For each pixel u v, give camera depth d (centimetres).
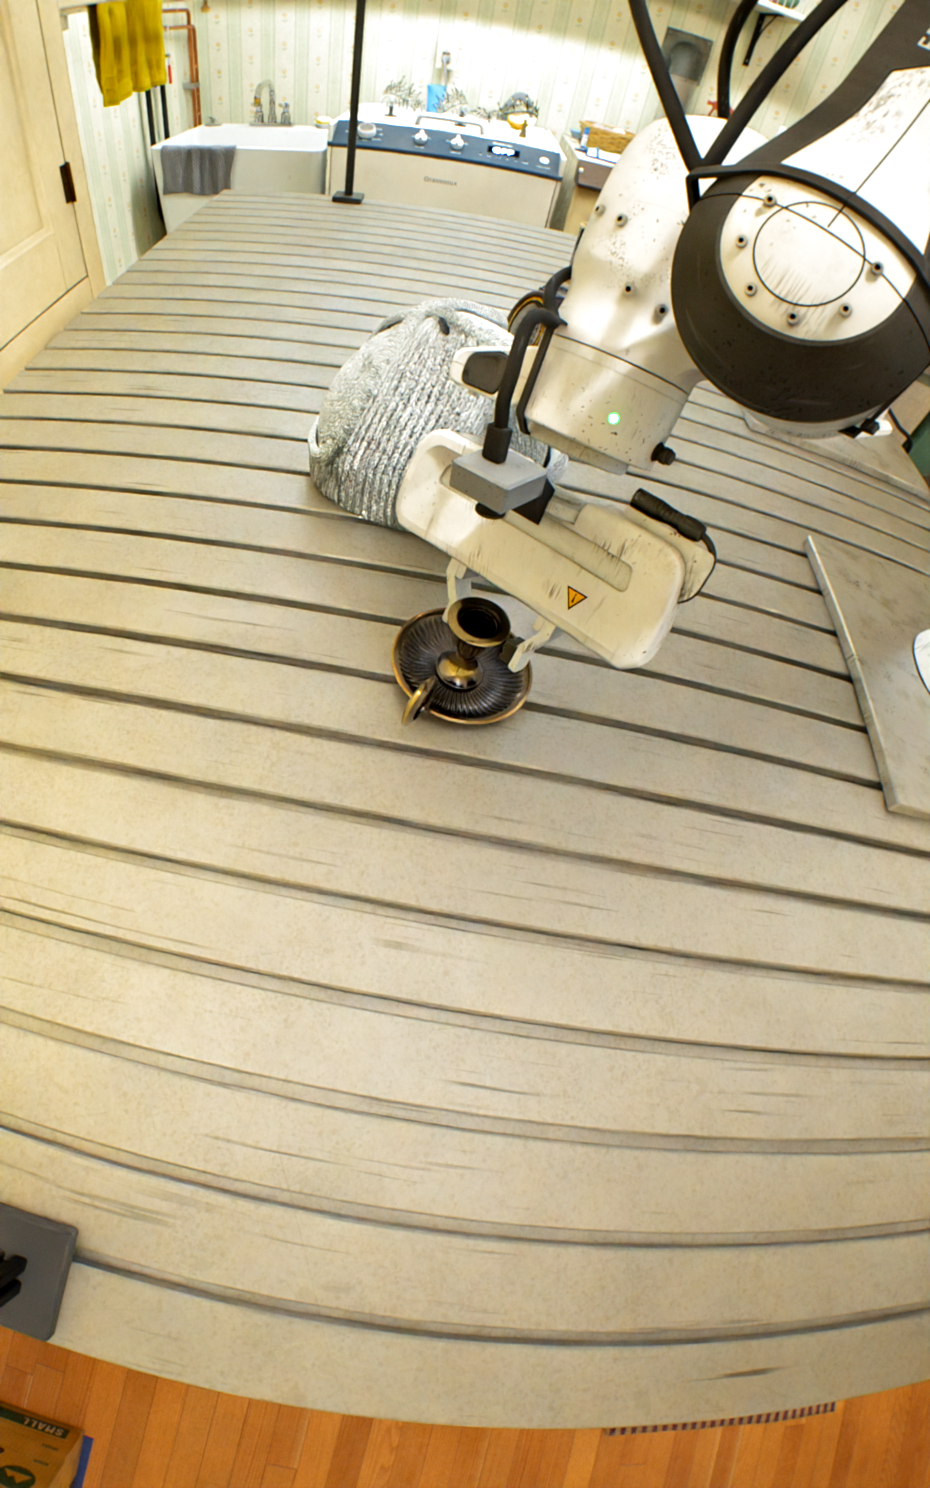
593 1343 24.2
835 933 34.1
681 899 35.2
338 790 38.1
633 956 34.7
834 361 14.0
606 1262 25.8
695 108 133.3
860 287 12.1
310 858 36.0
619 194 20.9
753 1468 69.4
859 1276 23.9
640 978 32.9
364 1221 27.2
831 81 106.0
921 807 37.2
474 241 89.3
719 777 39.4
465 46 137.2
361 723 40.4
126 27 74.6
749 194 13.1
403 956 33.4
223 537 48.5
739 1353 22.8
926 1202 25.5
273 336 66.0
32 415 57.5
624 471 29.9
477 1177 28.1
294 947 33.5
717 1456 71.8
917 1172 26.4
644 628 30.2
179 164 146.1
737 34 16.3
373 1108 30.7
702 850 36.8
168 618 44.2
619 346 24.1
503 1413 22.3
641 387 24.9
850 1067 30.1
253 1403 81.3
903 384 13.6
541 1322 24.5
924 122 8.8
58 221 72.8
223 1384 23.0
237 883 36.4
